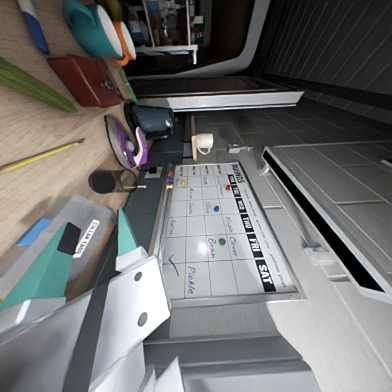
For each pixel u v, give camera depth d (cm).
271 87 62.5
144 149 38.3
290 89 62.7
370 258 19.7
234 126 85.4
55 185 21.0
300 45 141.3
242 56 114.1
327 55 114.1
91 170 28.4
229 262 27.5
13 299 6.2
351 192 41.9
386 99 75.2
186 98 59.1
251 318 22.4
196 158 55.9
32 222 17.9
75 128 25.1
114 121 34.3
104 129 33.2
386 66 80.2
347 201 39.4
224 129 82.3
